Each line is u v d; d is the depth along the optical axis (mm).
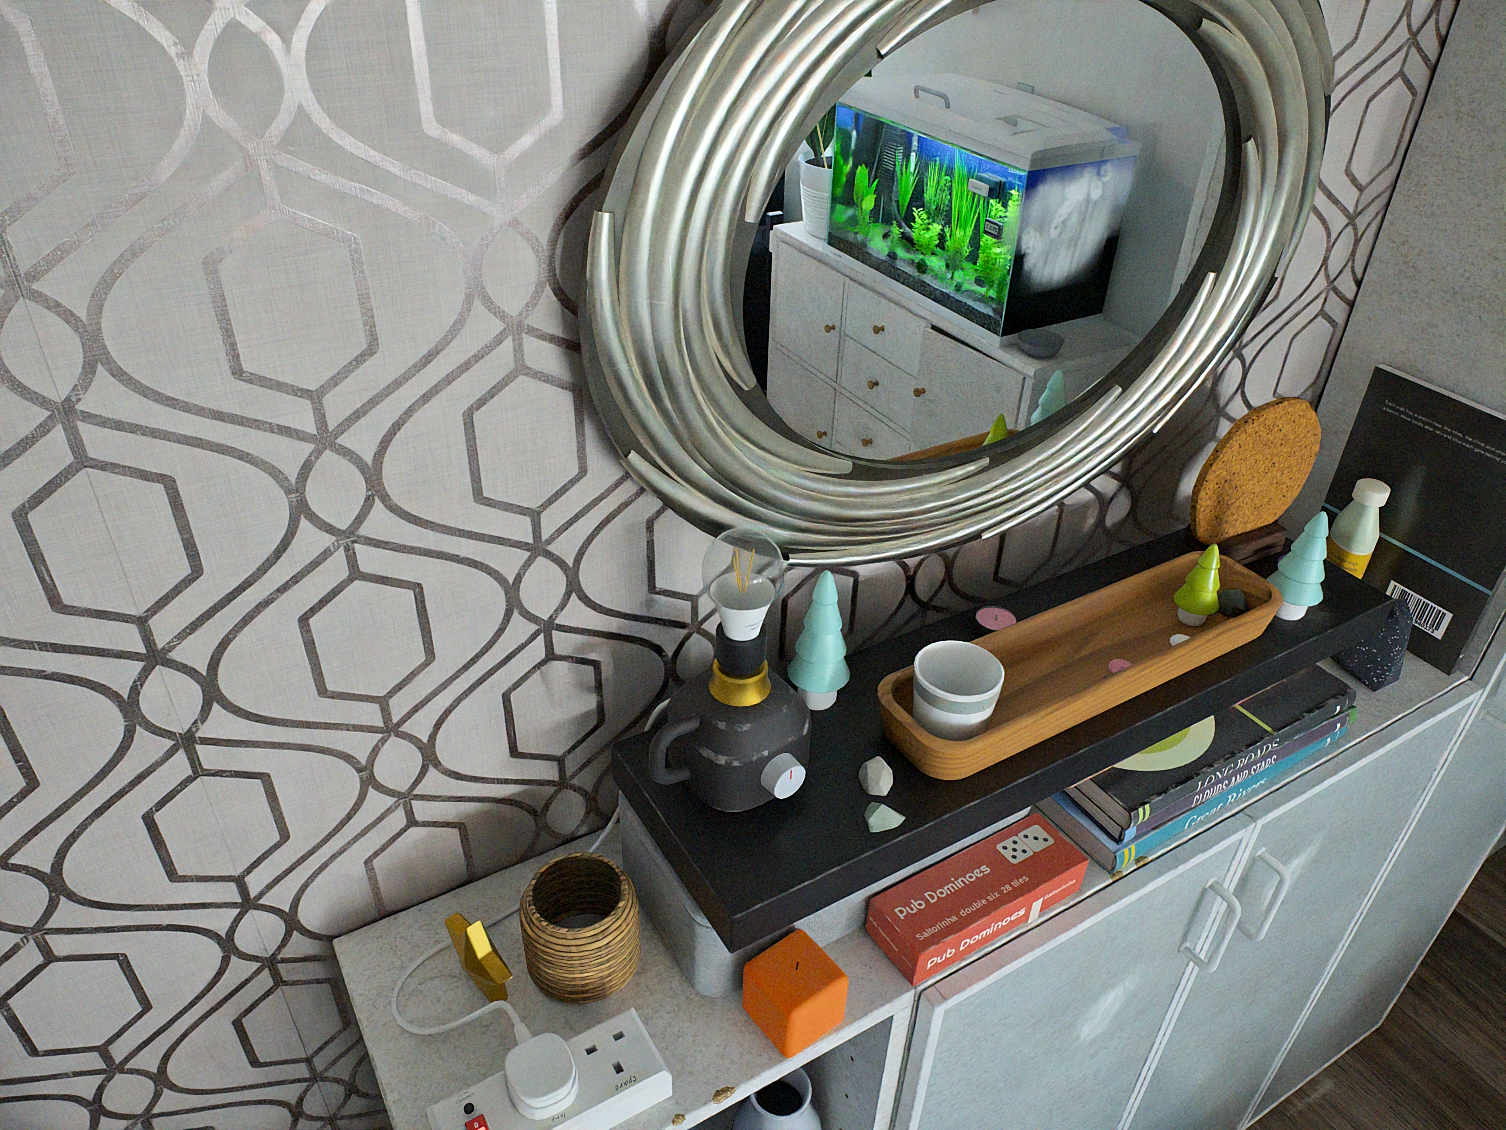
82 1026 821
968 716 856
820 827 828
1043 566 1176
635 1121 786
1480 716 1264
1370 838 1291
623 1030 811
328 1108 1020
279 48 564
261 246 608
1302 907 1289
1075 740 914
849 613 1045
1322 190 1093
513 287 699
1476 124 1066
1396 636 1163
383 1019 846
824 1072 1055
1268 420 1054
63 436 605
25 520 617
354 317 656
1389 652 1174
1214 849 1020
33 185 538
